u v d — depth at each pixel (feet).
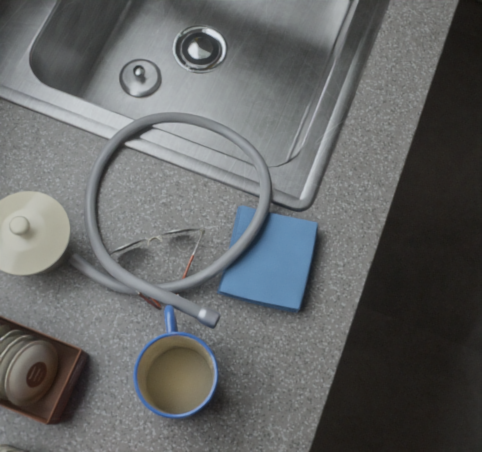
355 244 2.480
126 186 2.501
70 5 2.838
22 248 2.157
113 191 2.492
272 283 2.345
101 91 3.243
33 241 2.165
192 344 2.151
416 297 5.507
